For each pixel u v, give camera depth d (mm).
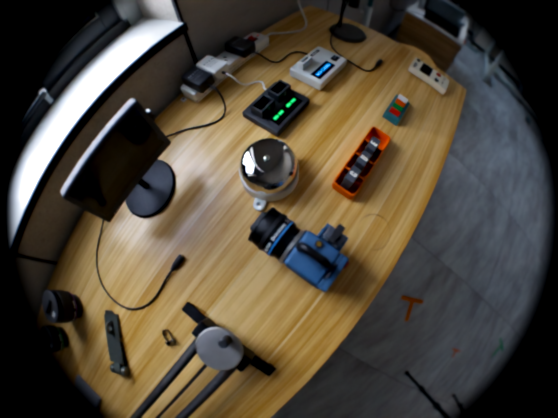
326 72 492
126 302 397
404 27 1234
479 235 1307
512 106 1664
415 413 998
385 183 453
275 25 592
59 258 417
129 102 282
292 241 353
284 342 382
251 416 338
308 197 447
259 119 468
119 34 391
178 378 359
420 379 1077
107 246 427
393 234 427
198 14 390
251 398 351
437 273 1258
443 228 1329
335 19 606
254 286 408
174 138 487
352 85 519
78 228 437
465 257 1274
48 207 346
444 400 1001
